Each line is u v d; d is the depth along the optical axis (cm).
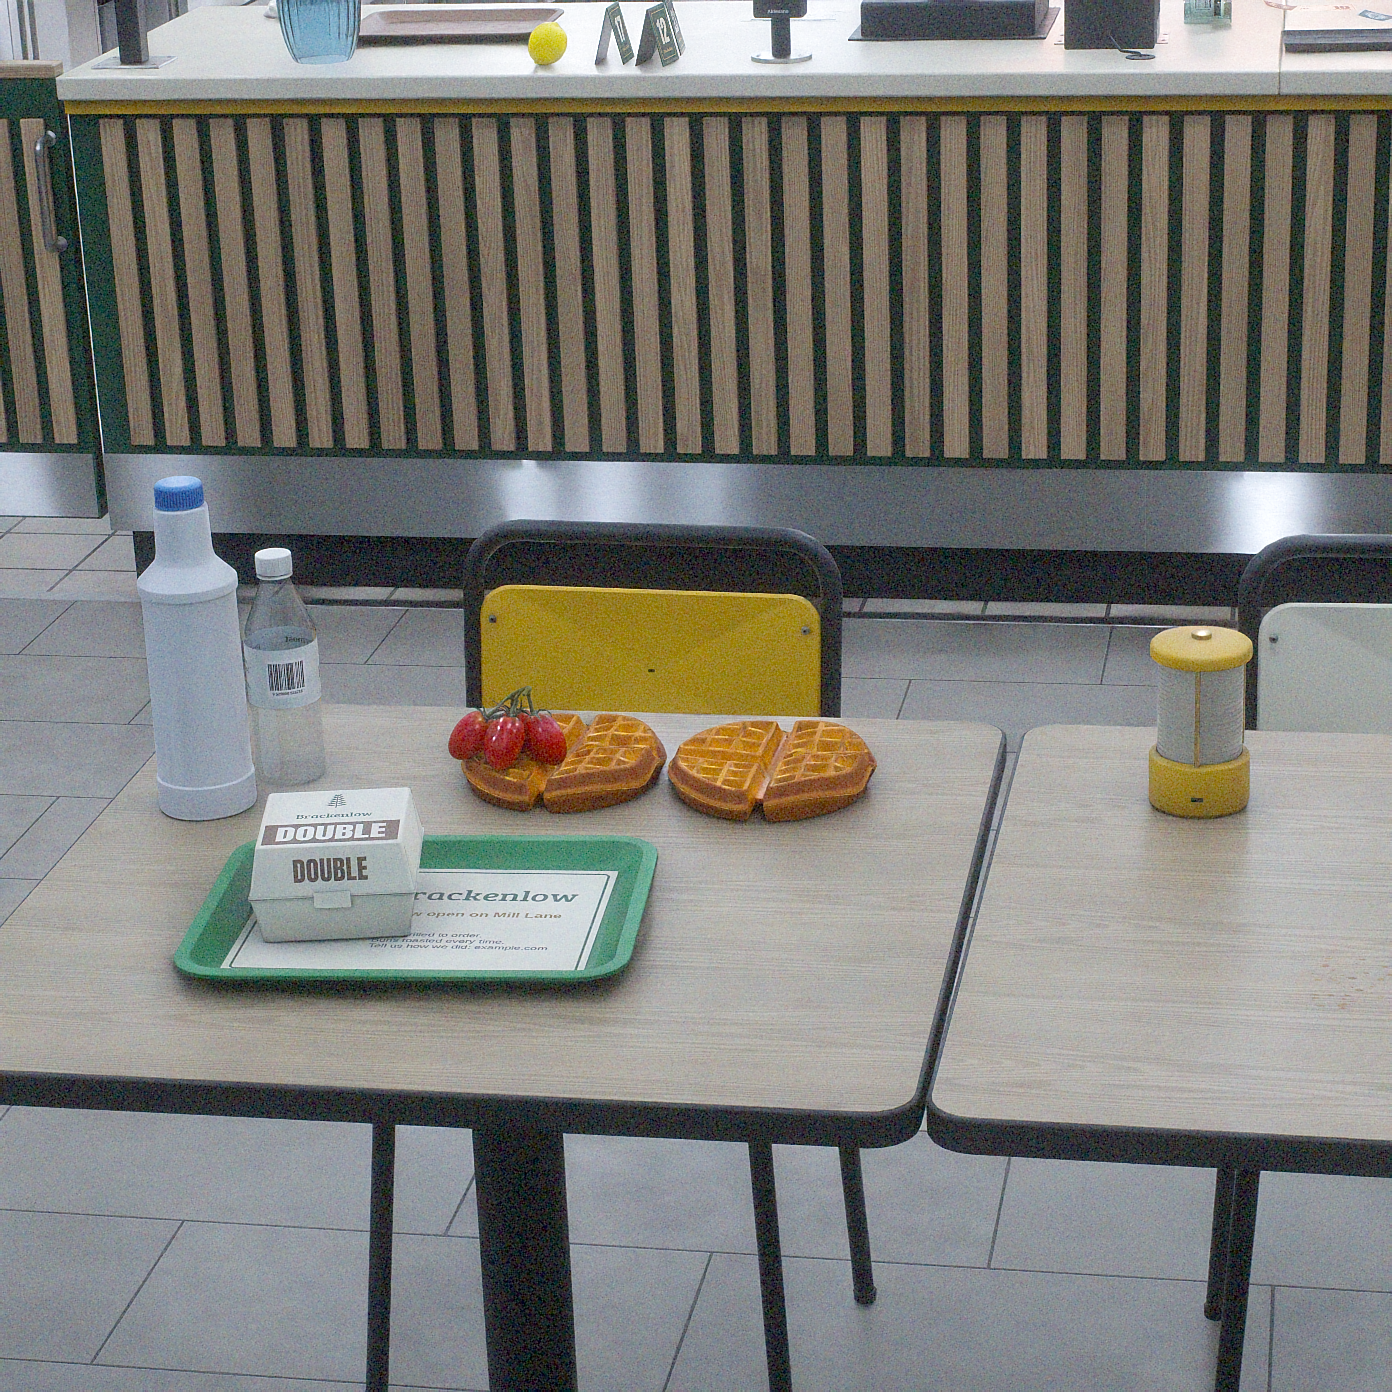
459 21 583.1
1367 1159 220.6
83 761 502.8
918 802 278.6
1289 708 315.4
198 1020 244.1
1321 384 528.0
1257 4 569.9
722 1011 242.3
